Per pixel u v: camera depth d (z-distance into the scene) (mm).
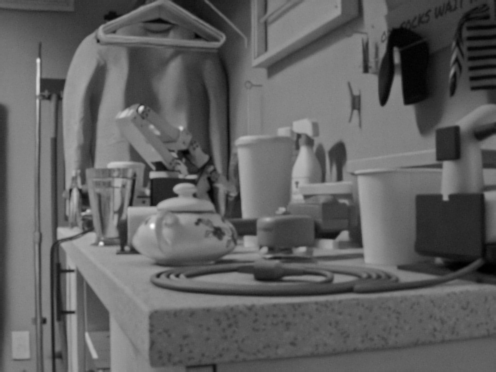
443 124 1134
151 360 402
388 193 675
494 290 483
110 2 2765
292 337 431
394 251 676
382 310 452
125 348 686
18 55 2643
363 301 448
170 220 670
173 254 669
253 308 423
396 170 667
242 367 426
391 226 675
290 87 1812
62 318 2434
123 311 511
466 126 566
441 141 575
